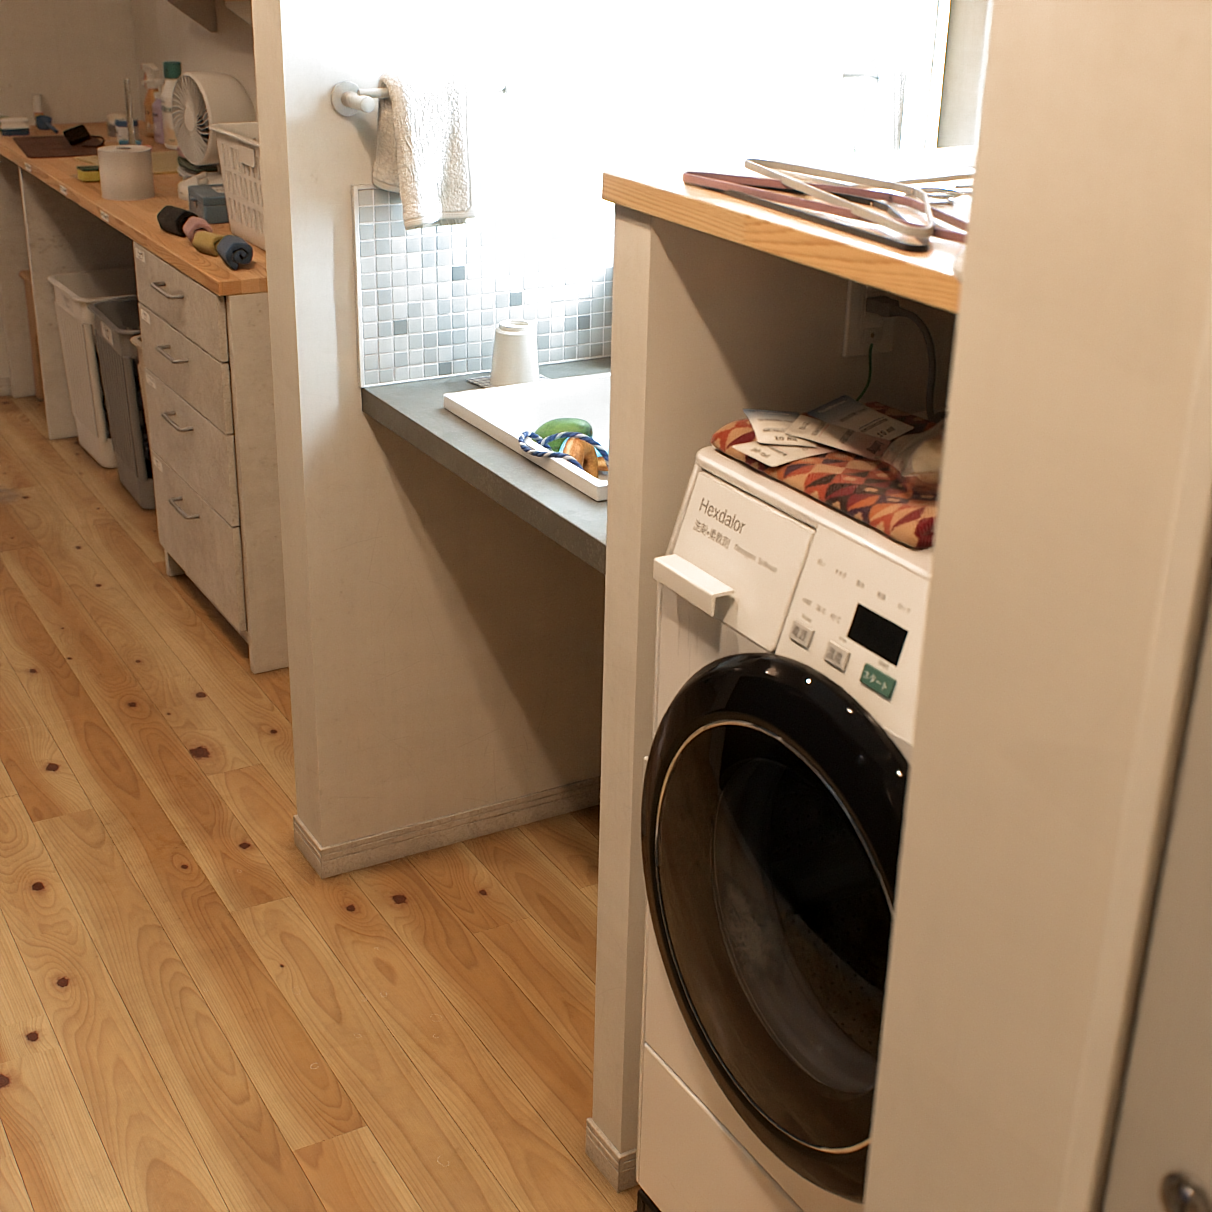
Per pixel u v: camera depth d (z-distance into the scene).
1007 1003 0.931
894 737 1.485
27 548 4.261
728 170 1.793
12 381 5.452
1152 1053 0.831
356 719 2.814
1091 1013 0.855
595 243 2.714
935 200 1.648
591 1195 2.204
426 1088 2.392
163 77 5.115
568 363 2.755
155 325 3.741
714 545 1.724
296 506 2.666
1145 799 0.796
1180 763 0.786
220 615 3.902
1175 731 0.776
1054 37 0.777
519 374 2.591
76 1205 2.167
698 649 1.752
